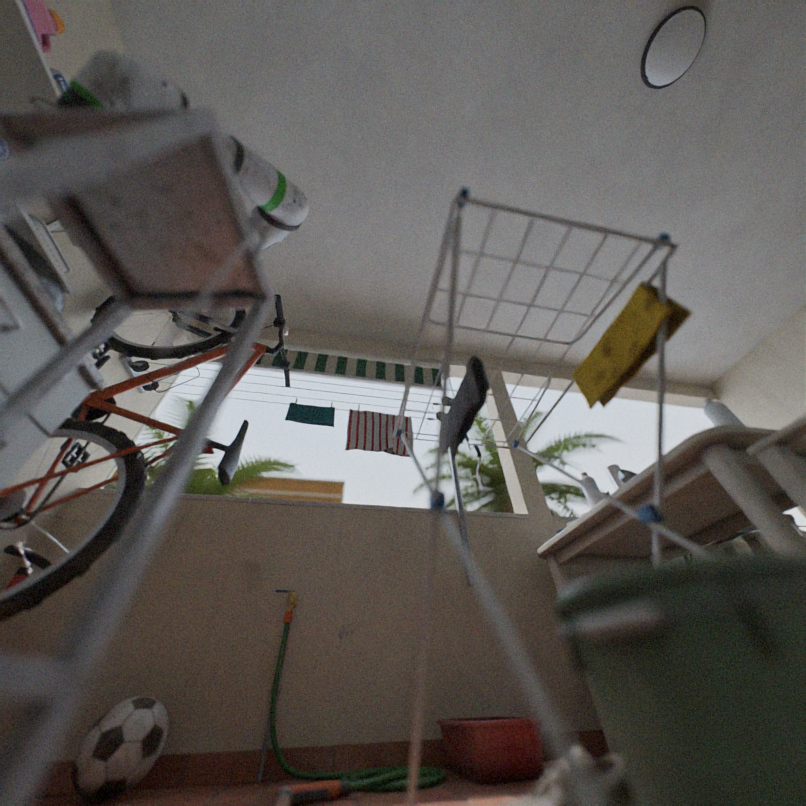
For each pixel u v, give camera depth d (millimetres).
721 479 909
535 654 1470
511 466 2221
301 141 1846
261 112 1752
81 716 1095
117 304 690
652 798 286
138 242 638
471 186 2031
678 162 1971
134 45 1564
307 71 1644
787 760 234
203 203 592
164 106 726
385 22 1534
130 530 358
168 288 708
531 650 1477
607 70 1674
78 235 603
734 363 3185
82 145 295
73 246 1414
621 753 326
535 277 2479
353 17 1520
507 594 1622
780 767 234
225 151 543
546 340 979
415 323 2745
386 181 1998
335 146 1867
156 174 559
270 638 1329
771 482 1138
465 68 1653
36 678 249
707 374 3284
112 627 314
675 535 623
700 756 259
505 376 2951
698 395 3264
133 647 1233
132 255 655
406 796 831
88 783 862
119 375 1767
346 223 2164
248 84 1672
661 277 724
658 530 655
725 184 2064
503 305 2645
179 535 1521
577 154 1928
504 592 1626
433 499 597
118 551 343
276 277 2419
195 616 1331
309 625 1383
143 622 1288
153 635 1267
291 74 1650
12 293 697
